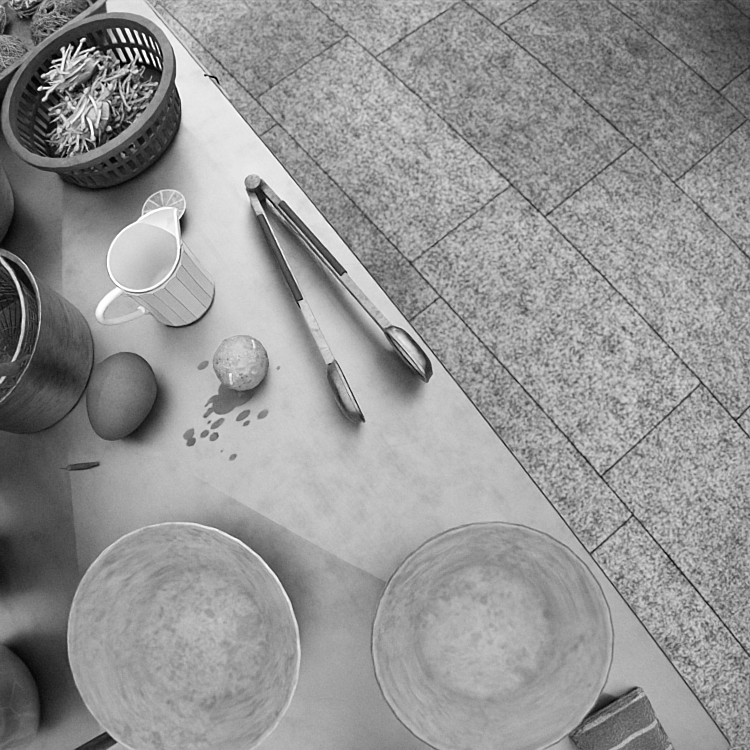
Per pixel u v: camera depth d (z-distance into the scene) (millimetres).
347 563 519
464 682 442
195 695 490
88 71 595
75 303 602
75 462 564
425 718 403
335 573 518
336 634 506
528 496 516
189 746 440
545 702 408
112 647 479
